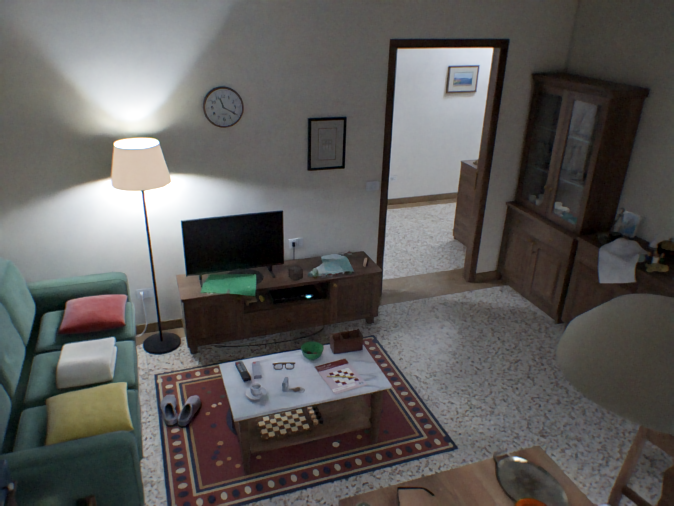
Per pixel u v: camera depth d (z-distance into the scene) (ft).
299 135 13.785
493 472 7.285
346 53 13.350
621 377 3.577
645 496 10.117
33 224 12.553
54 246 12.901
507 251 17.000
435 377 13.132
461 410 12.105
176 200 13.417
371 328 14.996
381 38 13.486
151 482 10.139
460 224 19.983
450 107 22.976
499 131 15.686
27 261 12.836
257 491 9.992
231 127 13.151
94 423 8.970
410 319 15.460
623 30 13.643
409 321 15.364
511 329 15.116
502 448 11.112
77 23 11.278
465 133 23.715
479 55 22.463
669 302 3.792
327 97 13.632
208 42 12.236
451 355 13.954
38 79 11.447
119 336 11.913
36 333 12.722
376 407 10.745
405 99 22.164
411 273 18.024
